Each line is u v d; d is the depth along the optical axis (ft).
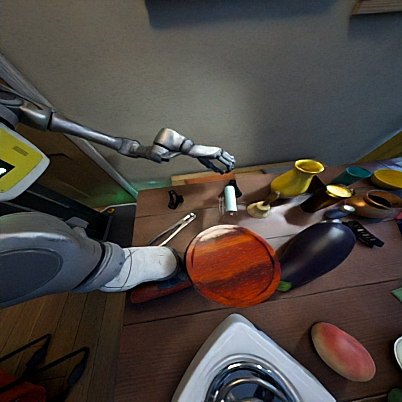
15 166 1.249
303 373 0.759
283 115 2.494
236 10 1.365
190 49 1.567
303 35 1.591
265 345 0.835
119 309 2.855
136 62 1.603
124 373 0.892
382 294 1.087
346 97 2.349
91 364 2.378
